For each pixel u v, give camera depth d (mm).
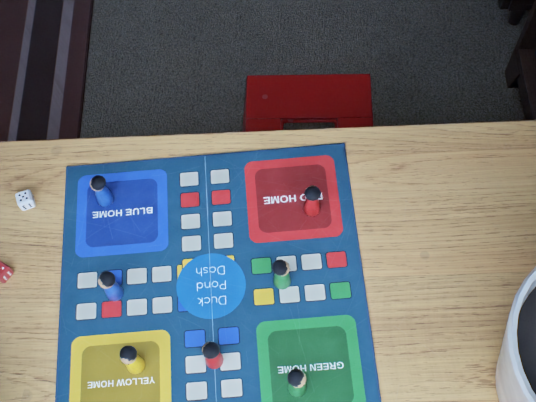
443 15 1794
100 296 734
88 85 1755
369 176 781
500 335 701
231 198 774
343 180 777
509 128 798
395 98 1697
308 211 753
